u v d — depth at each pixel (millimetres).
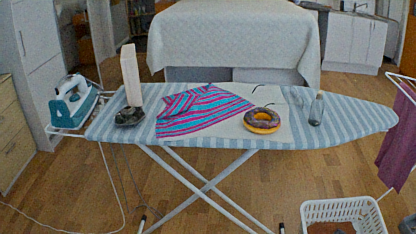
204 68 2289
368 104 793
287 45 1784
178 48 1880
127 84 762
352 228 1271
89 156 1966
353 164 1779
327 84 2990
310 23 1666
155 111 788
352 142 2009
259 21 1712
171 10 1851
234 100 827
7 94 1538
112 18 4202
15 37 1409
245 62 1889
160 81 3148
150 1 4899
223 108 788
